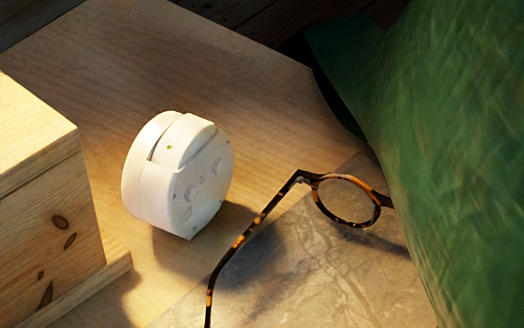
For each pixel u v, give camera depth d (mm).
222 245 849
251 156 917
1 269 746
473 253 661
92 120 962
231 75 994
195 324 792
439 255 693
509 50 635
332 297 802
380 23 2175
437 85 708
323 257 830
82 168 756
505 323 640
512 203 632
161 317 798
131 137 943
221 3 2254
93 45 1038
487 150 650
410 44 777
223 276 823
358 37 910
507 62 636
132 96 981
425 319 782
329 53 930
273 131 937
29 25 2243
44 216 751
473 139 662
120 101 978
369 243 837
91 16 1072
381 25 2170
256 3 2246
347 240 841
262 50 1017
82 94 988
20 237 745
